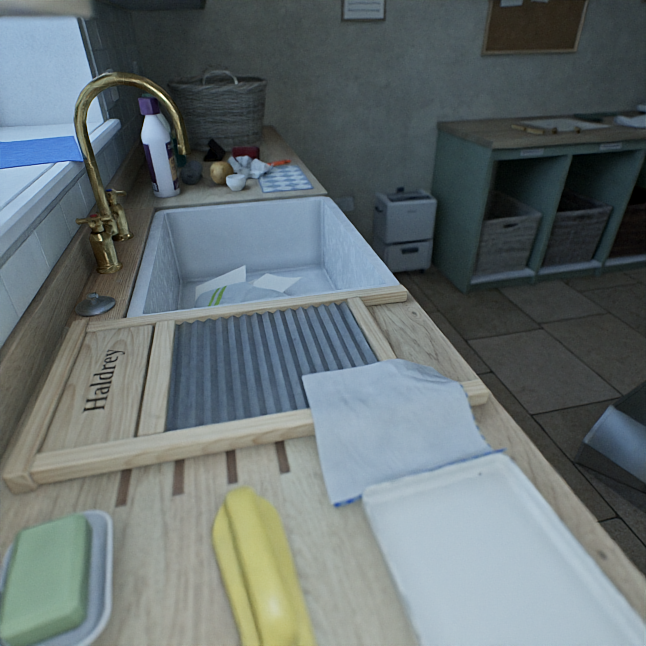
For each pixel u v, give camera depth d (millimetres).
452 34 2424
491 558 402
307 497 463
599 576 374
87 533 395
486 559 401
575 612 364
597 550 411
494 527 427
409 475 458
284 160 1683
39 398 551
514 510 442
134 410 543
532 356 2132
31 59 1174
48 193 719
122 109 1544
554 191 2435
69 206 885
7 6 200
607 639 347
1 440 515
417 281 2801
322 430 515
